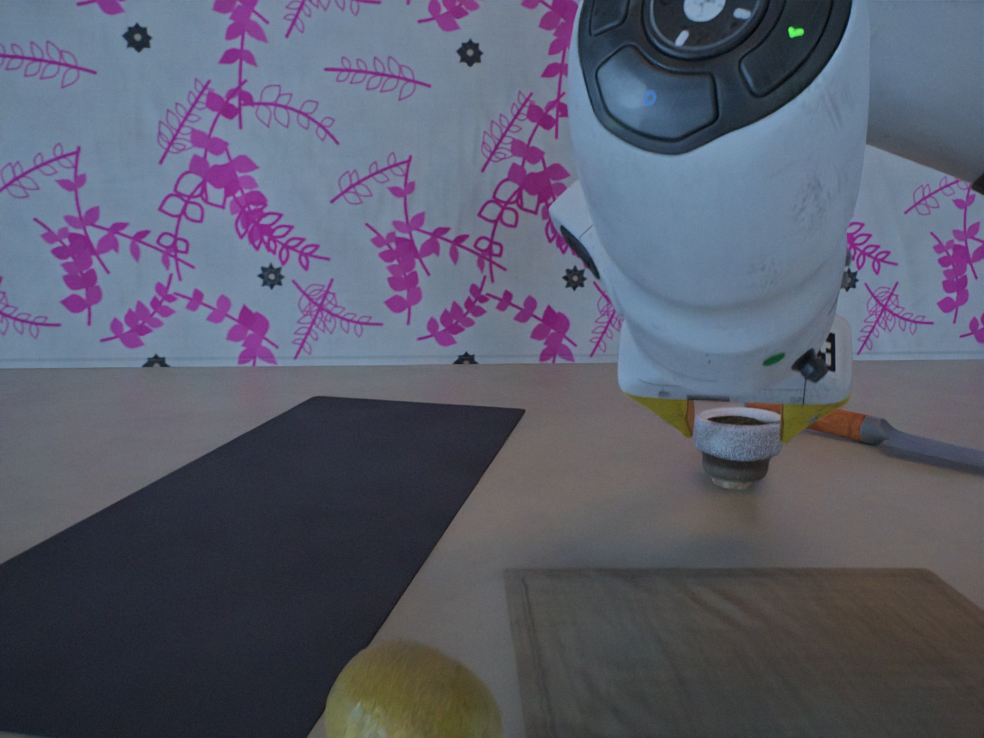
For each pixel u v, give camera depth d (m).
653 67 0.216
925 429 0.726
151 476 0.564
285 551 0.443
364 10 0.898
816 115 0.210
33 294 0.903
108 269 0.910
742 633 0.366
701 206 0.229
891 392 0.875
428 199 0.946
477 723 0.248
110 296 0.915
